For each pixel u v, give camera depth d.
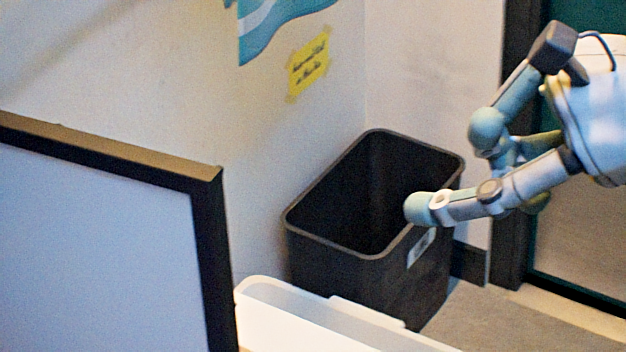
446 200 0.844
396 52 2.399
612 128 0.803
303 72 2.262
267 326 1.225
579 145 0.803
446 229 2.425
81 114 1.784
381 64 2.432
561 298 2.553
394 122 2.490
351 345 1.204
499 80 2.319
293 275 2.341
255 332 1.220
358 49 2.409
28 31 1.640
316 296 2.215
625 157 0.809
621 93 0.798
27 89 1.673
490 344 2.475
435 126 2.443
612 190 2.382
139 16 1.825
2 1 1.583
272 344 1.208
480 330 2.503
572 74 0.784
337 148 2.461
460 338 2.489
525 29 2.239
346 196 2.460
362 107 2.496
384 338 2.166
